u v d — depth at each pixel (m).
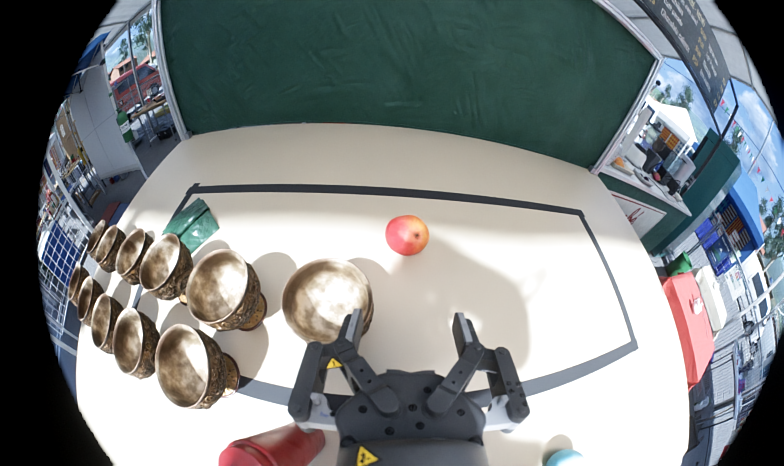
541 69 0.518
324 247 0.383
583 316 0.370
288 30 0.395
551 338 0.336
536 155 0.763
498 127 0.709
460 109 0.657
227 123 0.586
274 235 0.379
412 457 0.055
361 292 0.284
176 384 0.133
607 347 0.328
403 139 0.650
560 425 0.235
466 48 0.492
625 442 0.183
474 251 0.430
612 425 0.217
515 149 0.751
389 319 0.326
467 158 0.639
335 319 0.271
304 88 0.558
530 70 0.527
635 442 0.174
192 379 0.160
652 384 0.260
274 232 0.383
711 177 0.938
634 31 0.274
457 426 0.087
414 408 0.097
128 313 0.131
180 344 0.169
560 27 0.387
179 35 0.237
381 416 0.091
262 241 0.366
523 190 0.591
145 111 1.272
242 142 0.553
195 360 0.179
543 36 0.426
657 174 1.129
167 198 0.373
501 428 0.094
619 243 0.543
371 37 0.458
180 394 0.126
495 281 0.395
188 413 0.147
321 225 0.411
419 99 0.625
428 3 0.383
